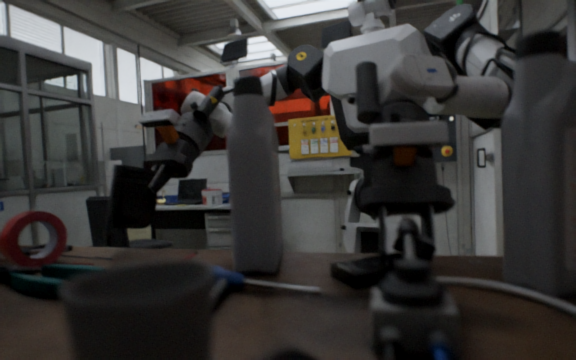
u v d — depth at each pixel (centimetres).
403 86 52.8
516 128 37.3
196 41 1236.3
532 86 35.7
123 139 991.5
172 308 15.4
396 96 53.8
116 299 20.1
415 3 1022.5
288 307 36.9
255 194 47.7
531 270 36.7
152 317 14.9
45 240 444.3
